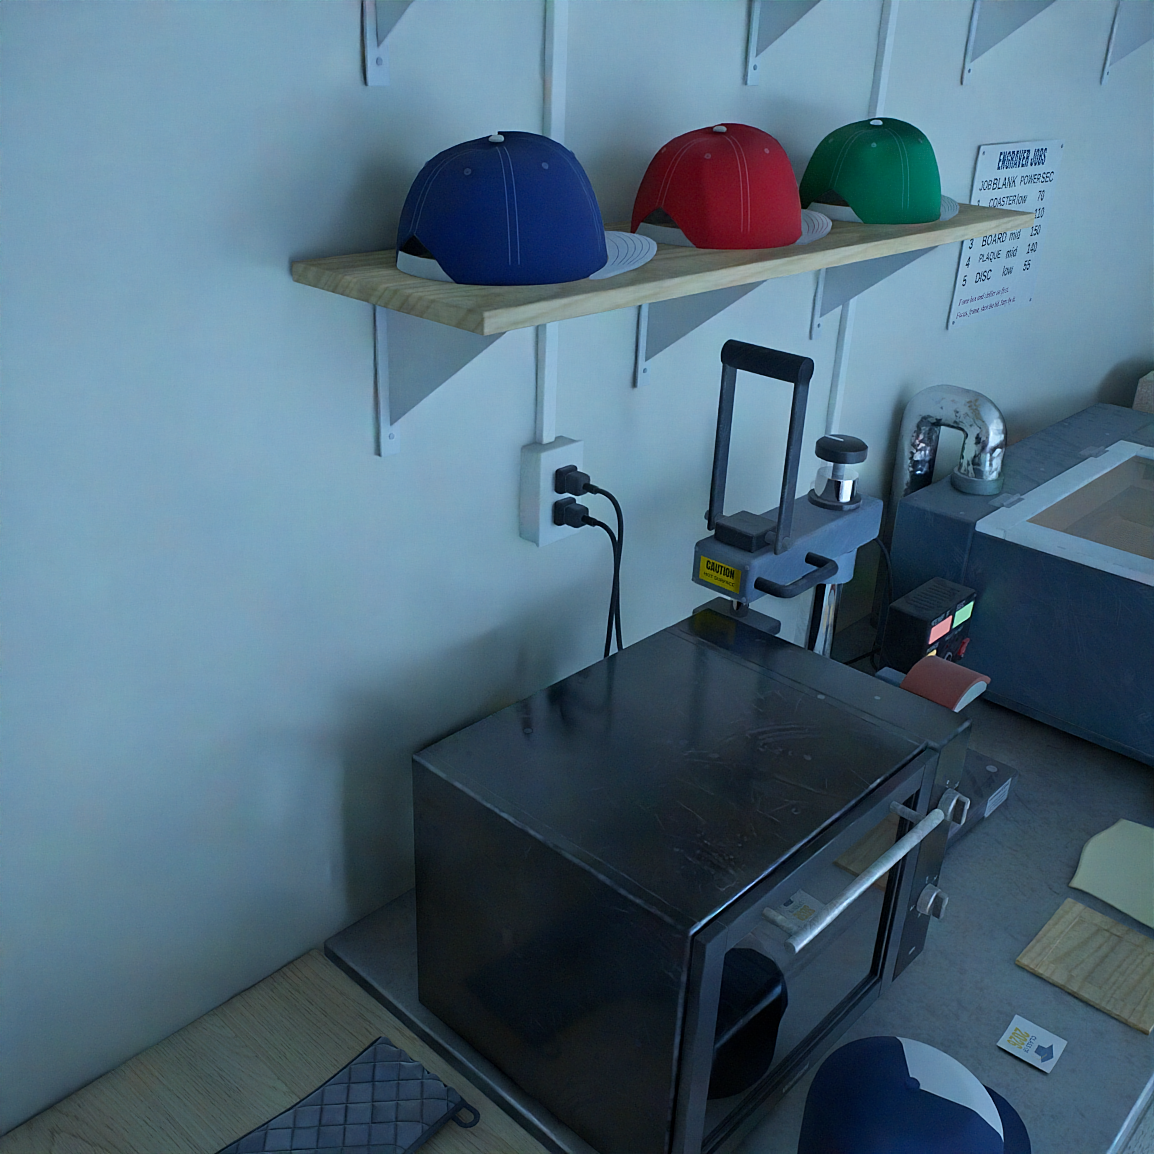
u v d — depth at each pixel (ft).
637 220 3.886
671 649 4.233
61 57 2.684
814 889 4.209
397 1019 3.999
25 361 2.847
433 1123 3.555
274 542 3.579
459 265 3.069
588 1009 3.297
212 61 2.949
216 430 3.302
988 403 6.012
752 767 3.569
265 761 3.841
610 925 3.110
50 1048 3.573
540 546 4.346
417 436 3.873
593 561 4.815
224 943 3.970
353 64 3.248
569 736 3.684
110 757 3.394
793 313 5.328
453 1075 3.792
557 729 3.718
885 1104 3.321
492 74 3.616
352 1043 3.894
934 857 4.049
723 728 3.763
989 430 5.990
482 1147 3.553
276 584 3.638
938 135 5.780
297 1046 3.873
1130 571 5.294
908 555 6.068
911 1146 3.217
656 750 3.632
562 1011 3.392
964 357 6.848
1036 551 5.582
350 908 4.393
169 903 3.735
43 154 2.724
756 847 3.216
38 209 2.755
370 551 3.884
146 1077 3.735
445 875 3.622
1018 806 5.269
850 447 4.879
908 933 4.111
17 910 3.329
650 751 3.625
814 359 5.597
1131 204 8.056
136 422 3.114
